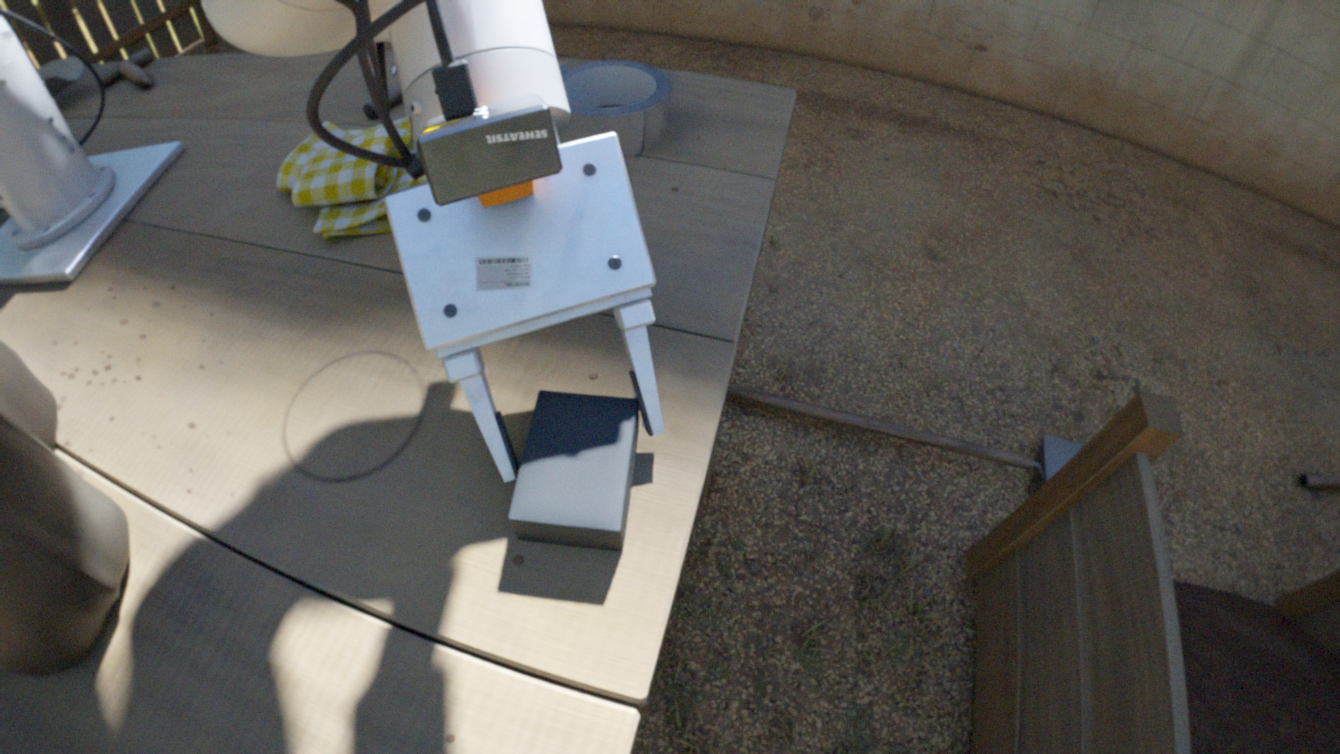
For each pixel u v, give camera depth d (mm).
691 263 386
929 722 884
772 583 1044
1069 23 2005
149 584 229
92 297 350
